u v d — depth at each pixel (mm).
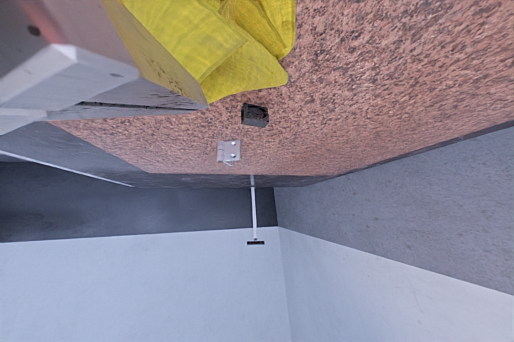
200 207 2140
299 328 1551
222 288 1796
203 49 91
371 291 824
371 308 821
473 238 495
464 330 508
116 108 55
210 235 2012
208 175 765
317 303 1277
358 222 916
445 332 550
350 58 182
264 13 127
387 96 249
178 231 1961
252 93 232
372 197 834
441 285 564
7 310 1417
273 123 316
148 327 1544
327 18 143
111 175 699
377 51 175
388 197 754
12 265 1547
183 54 89
